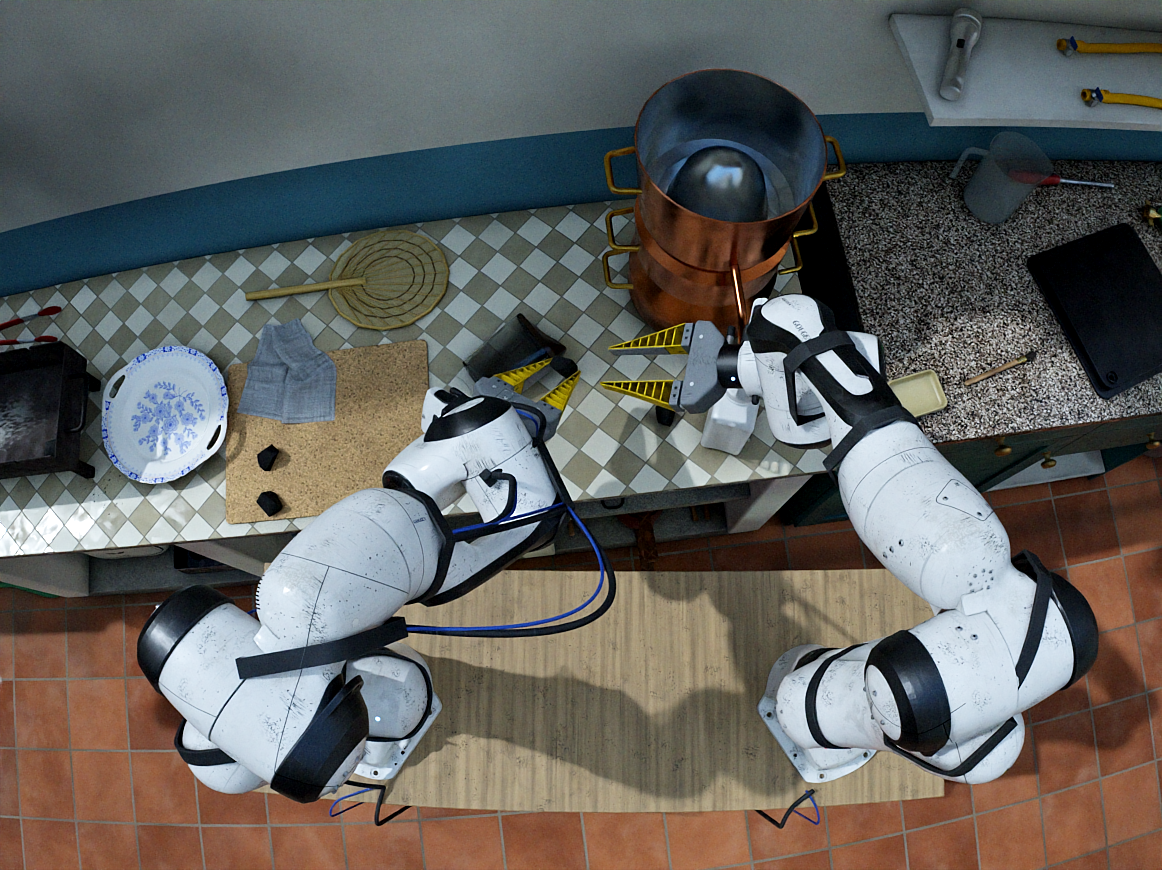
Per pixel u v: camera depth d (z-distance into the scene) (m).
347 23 1.021
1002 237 1.432
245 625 0.658
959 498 0.666
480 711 1.288
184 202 1.340
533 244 1.507
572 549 2.062
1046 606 0.631
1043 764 1.931
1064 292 1.376
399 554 0.703
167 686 0.625
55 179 1.197
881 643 0.671
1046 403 1.335
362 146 1.284
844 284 1.485
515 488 0.862
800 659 1.209
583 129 1.319
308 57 1.069
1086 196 1.464
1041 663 0.617
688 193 1.142
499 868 1.888
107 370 1.445
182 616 0.634
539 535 0.916
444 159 1.351
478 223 1.522
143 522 1.358
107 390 1.393
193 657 0.621
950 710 0.613
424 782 1.254
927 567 0.651
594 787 1.251
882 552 0.709
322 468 1.380
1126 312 1.365
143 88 1.054
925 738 0.619
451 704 1.291
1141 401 1.335
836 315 1.553
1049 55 1.079
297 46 1.044
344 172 1.343
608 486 1.372
